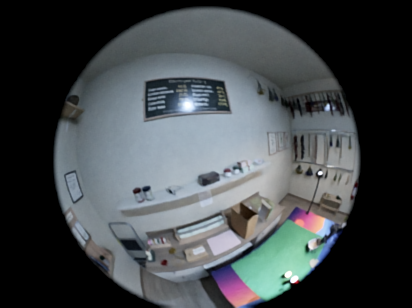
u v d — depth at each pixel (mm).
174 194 721
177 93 759
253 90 1128
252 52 628
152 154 764
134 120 655
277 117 1431
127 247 562
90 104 336
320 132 963
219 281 291
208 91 871
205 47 615
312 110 990
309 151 1372
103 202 551
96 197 503
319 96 598
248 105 1106
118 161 634
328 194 722
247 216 801
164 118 763
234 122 1043
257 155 1256
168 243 700
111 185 609
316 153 1074
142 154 728
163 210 849
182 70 729
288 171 1869
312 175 1328
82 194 326
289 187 2062
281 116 1506
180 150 858
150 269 322
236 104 1030
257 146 1237
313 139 1202
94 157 494
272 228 910
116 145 610
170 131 801
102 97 416
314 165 1264
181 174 886
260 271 284
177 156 854
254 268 341
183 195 692
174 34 297
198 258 511
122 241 560
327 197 703
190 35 366
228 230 846
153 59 557
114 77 411
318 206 999
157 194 740
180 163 871
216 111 924
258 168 981
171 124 796
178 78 729
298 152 1696
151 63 567
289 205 1681
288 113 1682
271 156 1416
